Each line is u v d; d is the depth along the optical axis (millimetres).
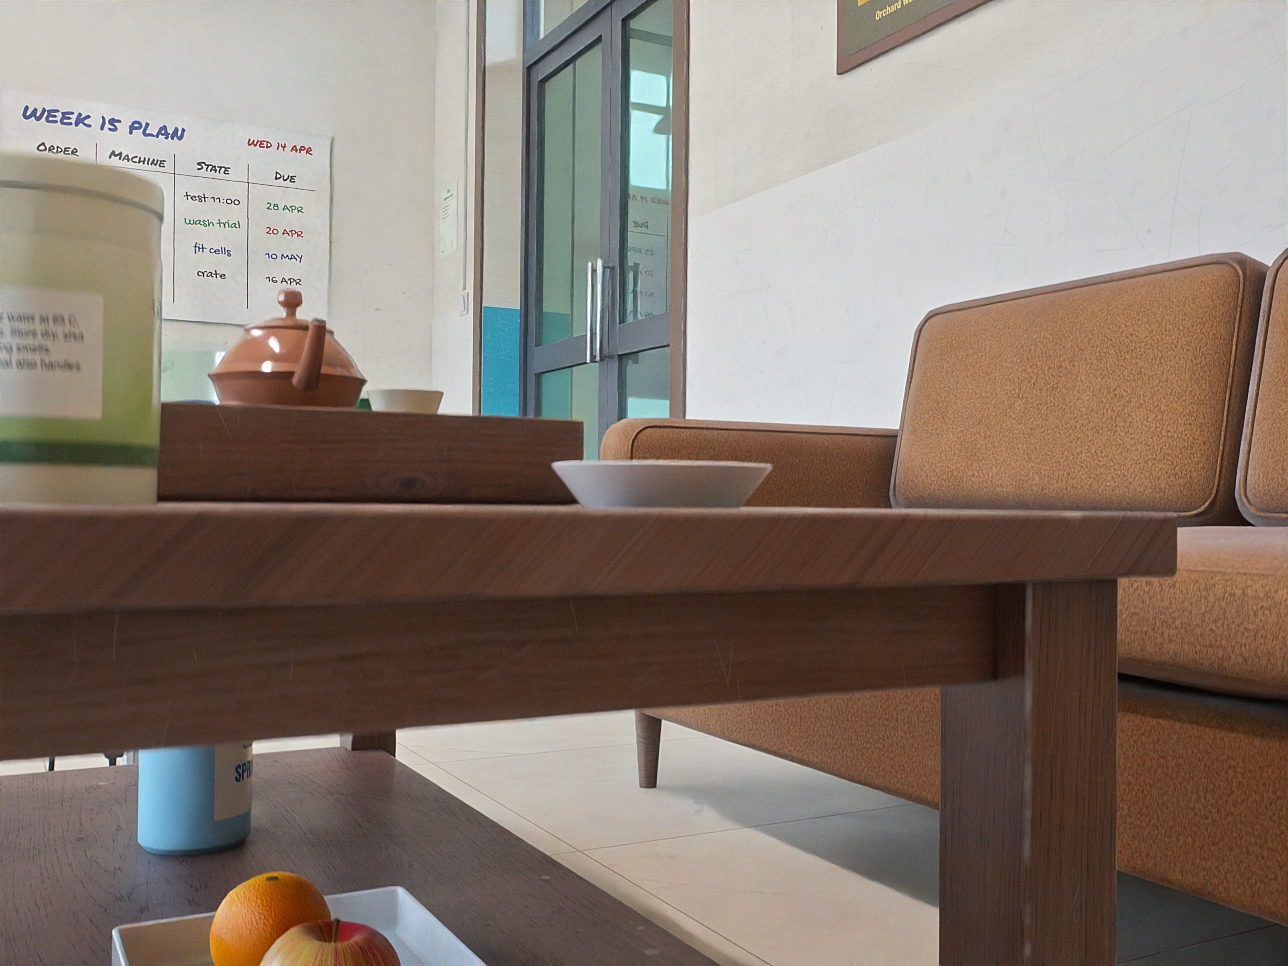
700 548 450
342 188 5039
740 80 3105
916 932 1317
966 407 1950
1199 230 1920
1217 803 1002
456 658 447
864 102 2663
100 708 390
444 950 815
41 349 423
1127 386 1685
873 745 1388
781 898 1426
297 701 419
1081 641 571
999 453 1868
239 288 4828
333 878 1038
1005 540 522
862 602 535
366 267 5084
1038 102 2219
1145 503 1645
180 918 835
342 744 1602
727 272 3143
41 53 4512
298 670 419
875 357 2615
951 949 596
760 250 3010
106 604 355
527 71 4741
